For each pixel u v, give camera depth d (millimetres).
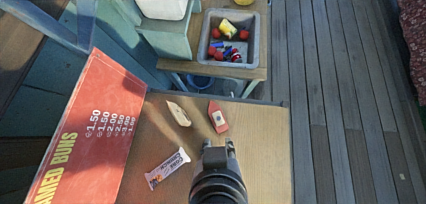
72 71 416
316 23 1672
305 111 1357
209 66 671
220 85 1221
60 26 232
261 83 1455
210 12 776
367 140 1266
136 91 456
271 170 442
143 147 471
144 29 484
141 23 493
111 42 545
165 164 439
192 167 450
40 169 224
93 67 295
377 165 1204
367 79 1443
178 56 656
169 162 440
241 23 821
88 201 320
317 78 1460
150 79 874
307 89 1429
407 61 1462
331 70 1481
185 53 622
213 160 149
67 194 271
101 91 322
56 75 377
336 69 1486
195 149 466
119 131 397
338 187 1160
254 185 431
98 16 479
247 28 849
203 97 537
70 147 267
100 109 325
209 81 1230
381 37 1592
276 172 440
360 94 1397
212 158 153
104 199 369
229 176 138
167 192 430
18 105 312
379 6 1668
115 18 552
